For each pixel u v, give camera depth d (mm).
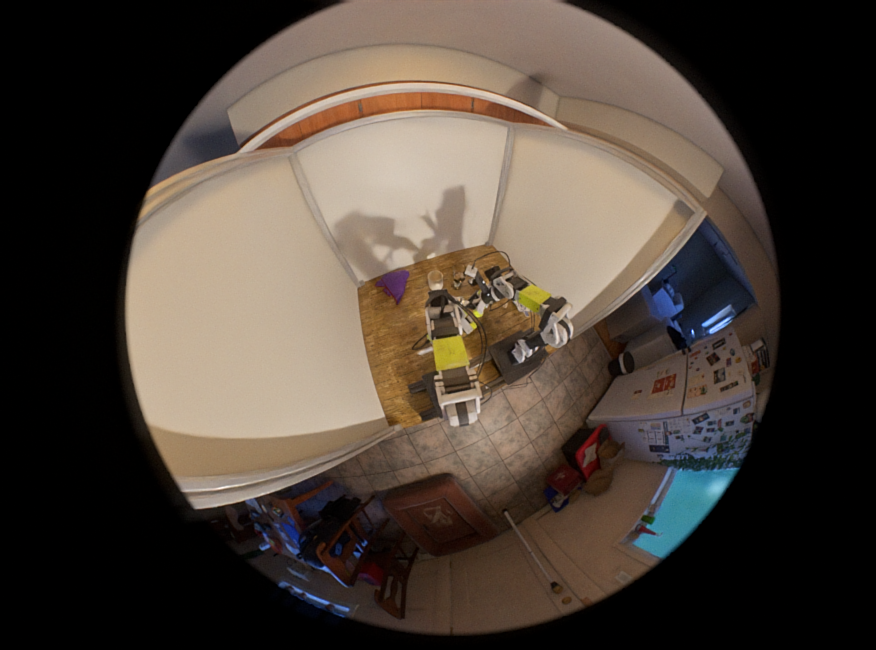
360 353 640
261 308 161
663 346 726
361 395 472
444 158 516
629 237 275
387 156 415
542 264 766
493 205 863
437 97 358
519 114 519
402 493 705
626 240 291
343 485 690
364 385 536
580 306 608
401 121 298
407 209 688
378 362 691
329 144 249
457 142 456
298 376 220
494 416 1258
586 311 579
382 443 1066
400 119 289
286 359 202
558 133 258
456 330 364
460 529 473
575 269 572
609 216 314
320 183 360
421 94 318
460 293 904
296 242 316
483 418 1252
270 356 158
